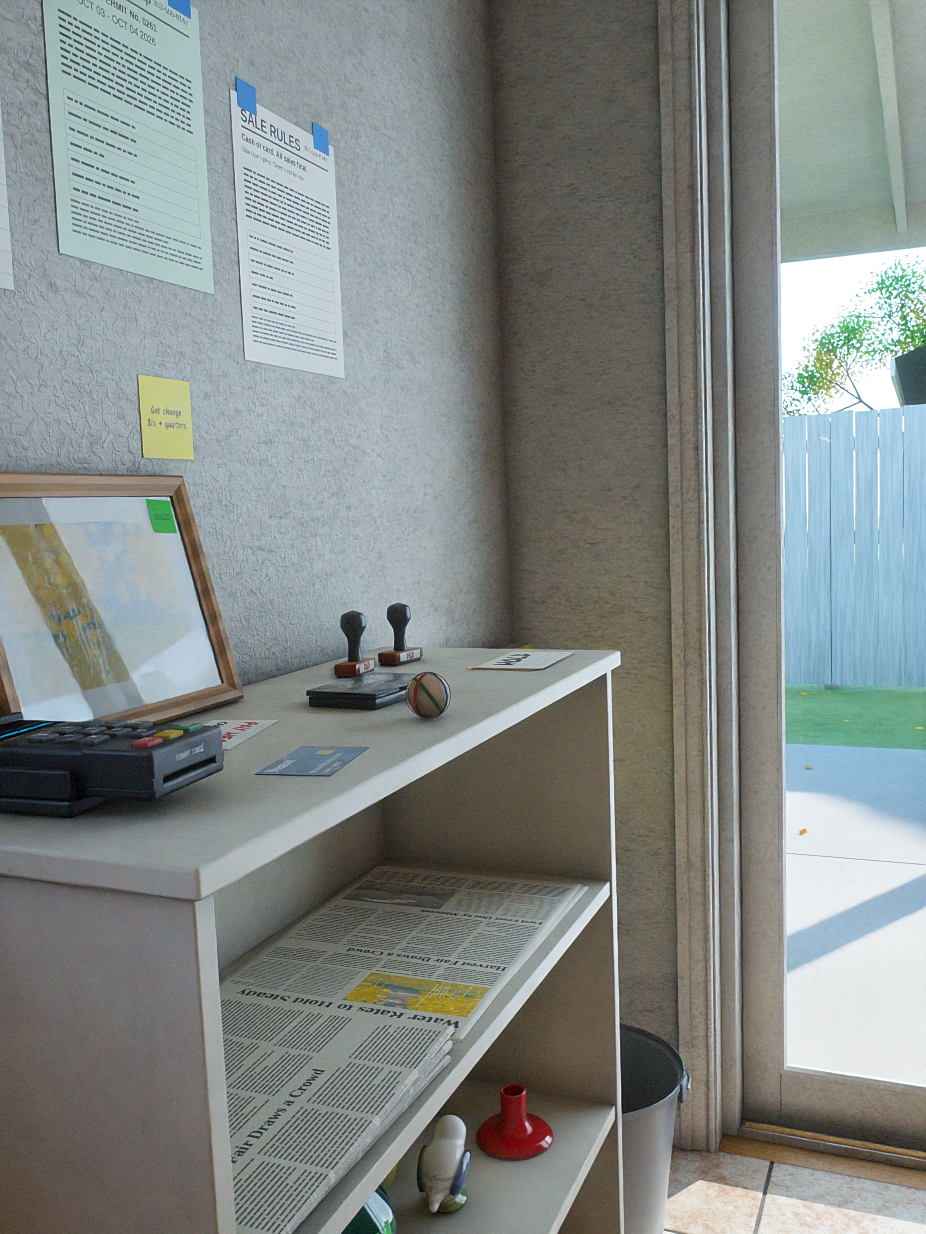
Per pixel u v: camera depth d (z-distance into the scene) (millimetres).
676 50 1674
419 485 1554
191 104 1067
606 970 1311
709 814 1789
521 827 1334
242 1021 918
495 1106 1333
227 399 1128
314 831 646
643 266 1741
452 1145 1138
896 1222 1649
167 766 639
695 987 1830
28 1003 610
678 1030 1860
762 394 1791
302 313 1260
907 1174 1757
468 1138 1267
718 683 1813
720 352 1752
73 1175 611
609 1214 1345
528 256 1814
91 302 943
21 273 869
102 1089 595
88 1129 602
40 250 888
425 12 1564
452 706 963
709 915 1806
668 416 1736
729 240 1760
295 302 1246
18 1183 630
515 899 1245
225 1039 887
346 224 1356
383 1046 865
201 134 1082
